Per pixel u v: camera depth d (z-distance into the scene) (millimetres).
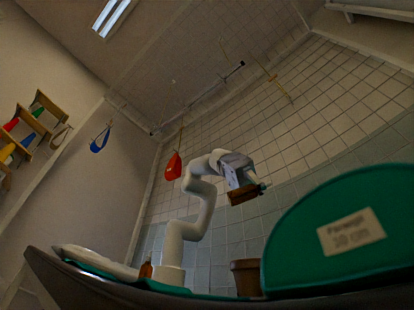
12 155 967
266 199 752
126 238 1264
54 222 992
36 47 1806
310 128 803
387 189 76
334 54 921
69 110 1693
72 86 1902
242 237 695
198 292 603
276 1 1439
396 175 74
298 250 107
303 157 686
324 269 80
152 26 1840
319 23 1230
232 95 1649
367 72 646
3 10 1679
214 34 1759
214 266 670
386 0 540
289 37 1525
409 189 62
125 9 1720
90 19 1910
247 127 1261
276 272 108
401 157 353
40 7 1914
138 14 1796
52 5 1879
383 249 57
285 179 743
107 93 1923
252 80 1528
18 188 960
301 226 120
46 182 1135
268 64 1424
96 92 2125
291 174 734
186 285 622
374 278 52
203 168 609
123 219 1370
